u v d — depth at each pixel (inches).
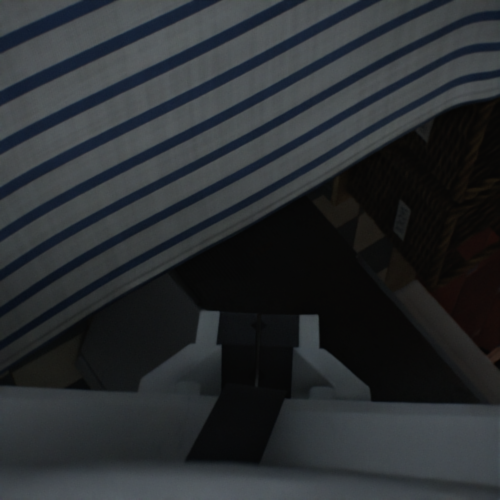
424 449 8.00
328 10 15.21
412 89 18.44
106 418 8.24
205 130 15.53
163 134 14.96
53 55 12.41
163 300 81.67
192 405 8.42
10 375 89.69
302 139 17.43
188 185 16.34
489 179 75.24
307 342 9.88
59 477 3.68
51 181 14.16
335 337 82.52
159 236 16.84
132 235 16.37
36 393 8.52
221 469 3.73
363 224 111.64
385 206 84.40
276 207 18.52
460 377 84.73
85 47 12.66
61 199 14.59
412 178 78.38
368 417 8.33
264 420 8.06
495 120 78.66
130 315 85.48
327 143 17.99
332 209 104.49
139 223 16.26
